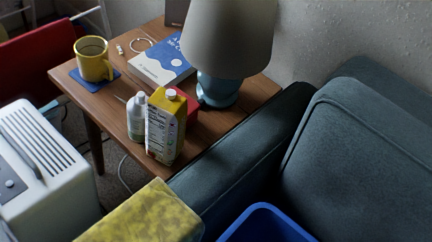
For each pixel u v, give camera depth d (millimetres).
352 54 953
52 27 1111
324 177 775
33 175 906
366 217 752
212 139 999
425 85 867
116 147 1535
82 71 1031
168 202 764
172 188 789
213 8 802
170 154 891
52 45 1126
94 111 1005
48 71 1068
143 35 1209
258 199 1041
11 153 933
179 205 763
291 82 1138
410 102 798
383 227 734
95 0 1675
